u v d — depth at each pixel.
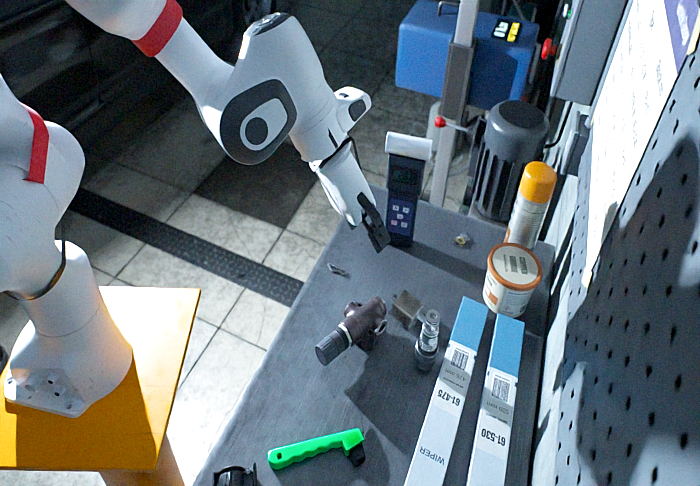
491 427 0.799
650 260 0.425
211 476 0.762
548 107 2.775
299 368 0.892
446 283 1.037
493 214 1.377
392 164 0.981
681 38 0.491
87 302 0.787
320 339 0.935
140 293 1.028
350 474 0.769
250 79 0.638
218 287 2.228
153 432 0.830
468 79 1.713
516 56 1.687
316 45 3.903
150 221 2.500
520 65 1.697
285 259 2.353
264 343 2.035
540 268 0.950
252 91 0.636
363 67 3.676
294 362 0.901
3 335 2.030
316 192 2.692
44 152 0.672
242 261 2.332
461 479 0.769
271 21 0.635
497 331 0.926
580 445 0.492
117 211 2.543
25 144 0.652
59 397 0.857
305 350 0.918
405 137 0.966
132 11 0.553
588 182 0.818
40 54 2.115
